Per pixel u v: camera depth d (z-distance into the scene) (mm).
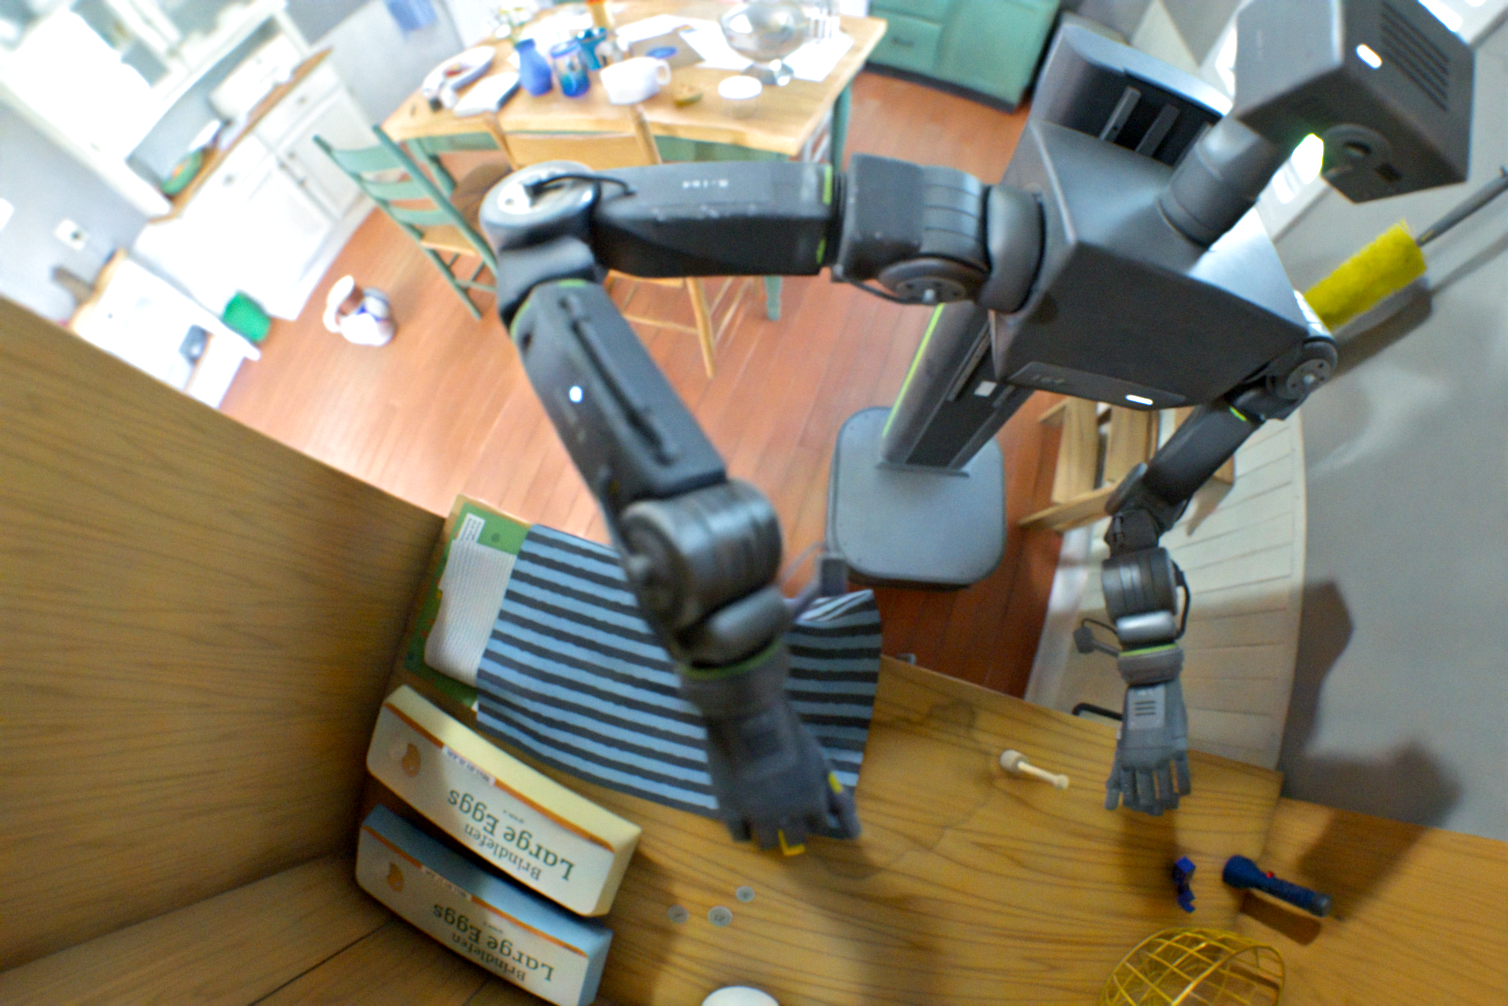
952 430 979
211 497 209
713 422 1491
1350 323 468
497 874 415
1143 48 1329
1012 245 306
